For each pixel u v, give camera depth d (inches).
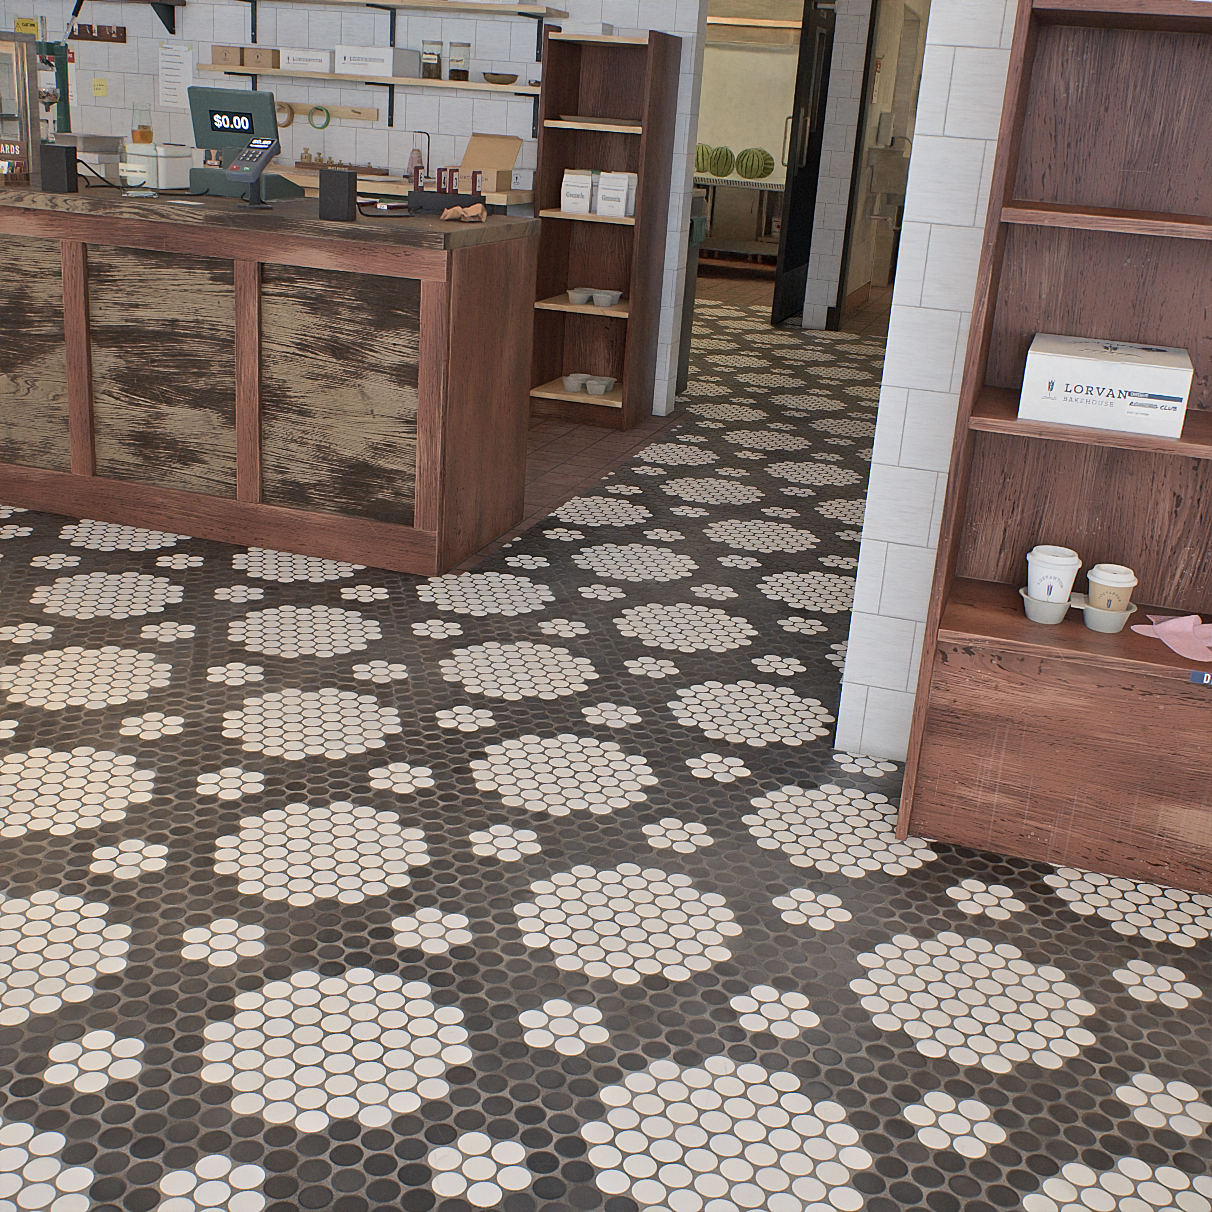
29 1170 69.09
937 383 110.92
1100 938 96.02
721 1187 71.26
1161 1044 85.17
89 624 137.38
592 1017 83.79
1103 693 100.81
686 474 210.71
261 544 163.15
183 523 165.45
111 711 119.11
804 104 354.33
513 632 143.32
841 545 180.98
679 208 238.75
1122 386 95.08
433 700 125.90
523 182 237.00
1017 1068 82.01
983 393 105.92
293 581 153.34
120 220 156.82
